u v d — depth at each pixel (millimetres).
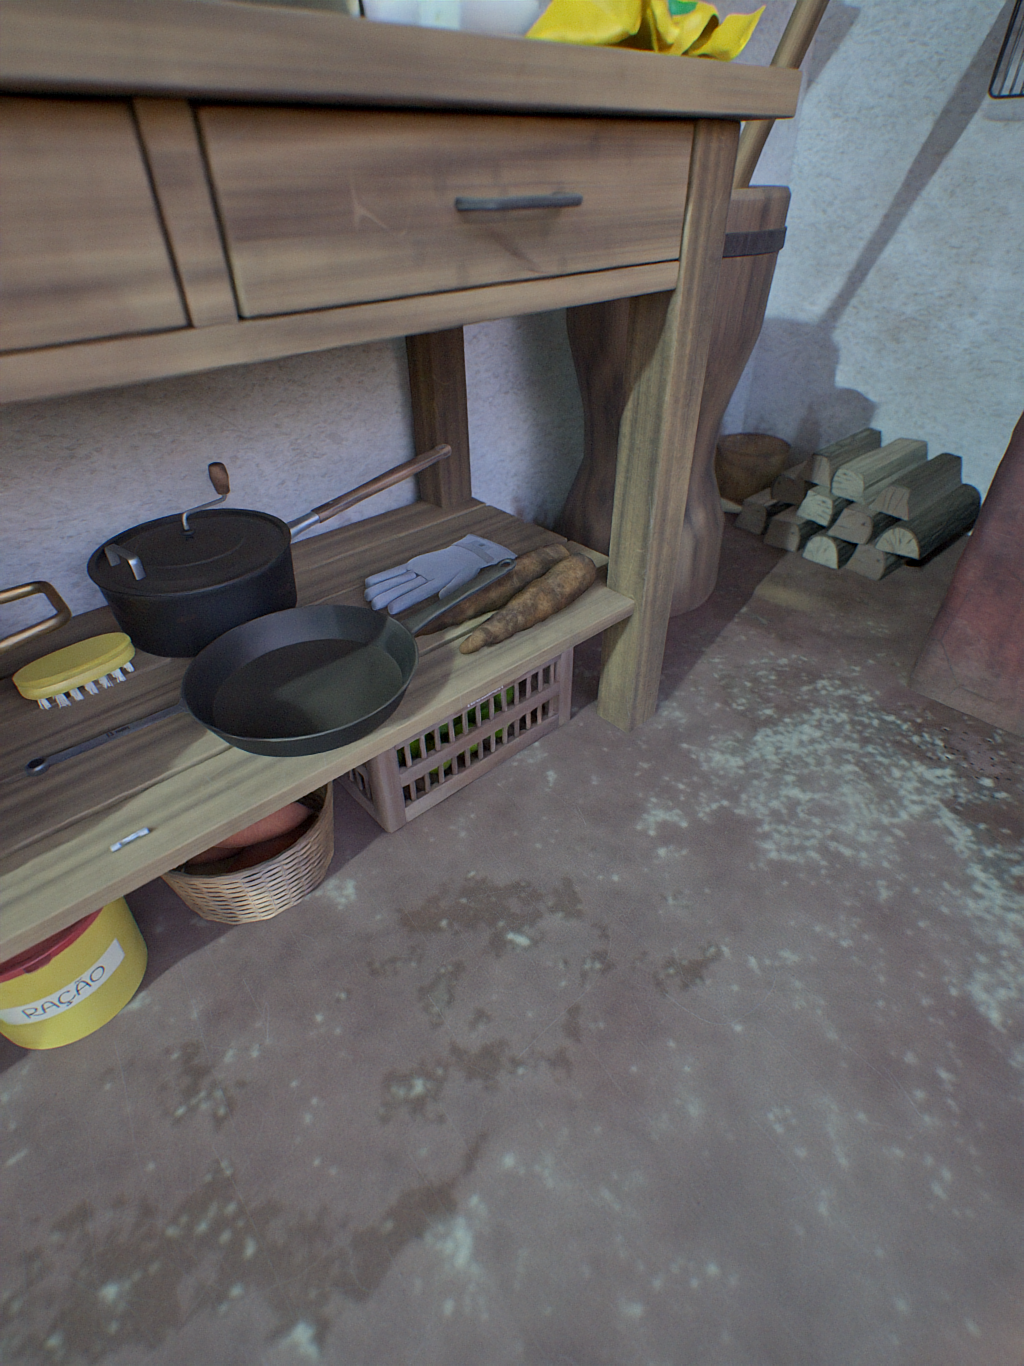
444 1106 661
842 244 1597
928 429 1622
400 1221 589
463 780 987
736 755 1047
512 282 587
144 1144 639
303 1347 527
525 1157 626
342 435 1143
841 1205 594
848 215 1564
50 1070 693
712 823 940
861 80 1445
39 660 776
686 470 866
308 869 826
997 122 1317
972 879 860
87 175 365
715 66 575
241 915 812
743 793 983
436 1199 602
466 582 974
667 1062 690
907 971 764
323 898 852
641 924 816
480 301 562
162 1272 564
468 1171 618
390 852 908
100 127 360
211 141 394
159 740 731
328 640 871
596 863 889
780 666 1230
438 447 1075
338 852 909
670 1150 629
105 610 951
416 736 874
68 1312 545
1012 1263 561
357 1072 687
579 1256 569
